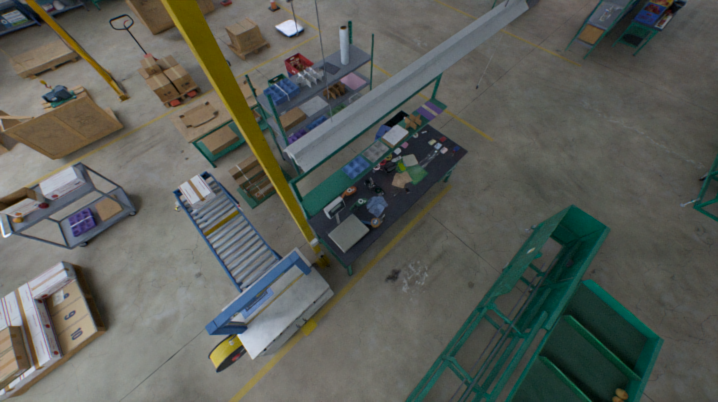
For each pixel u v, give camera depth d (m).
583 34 5.798
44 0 6.957
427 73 1.716
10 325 3.123
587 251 3.099
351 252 2.944
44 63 5.780
